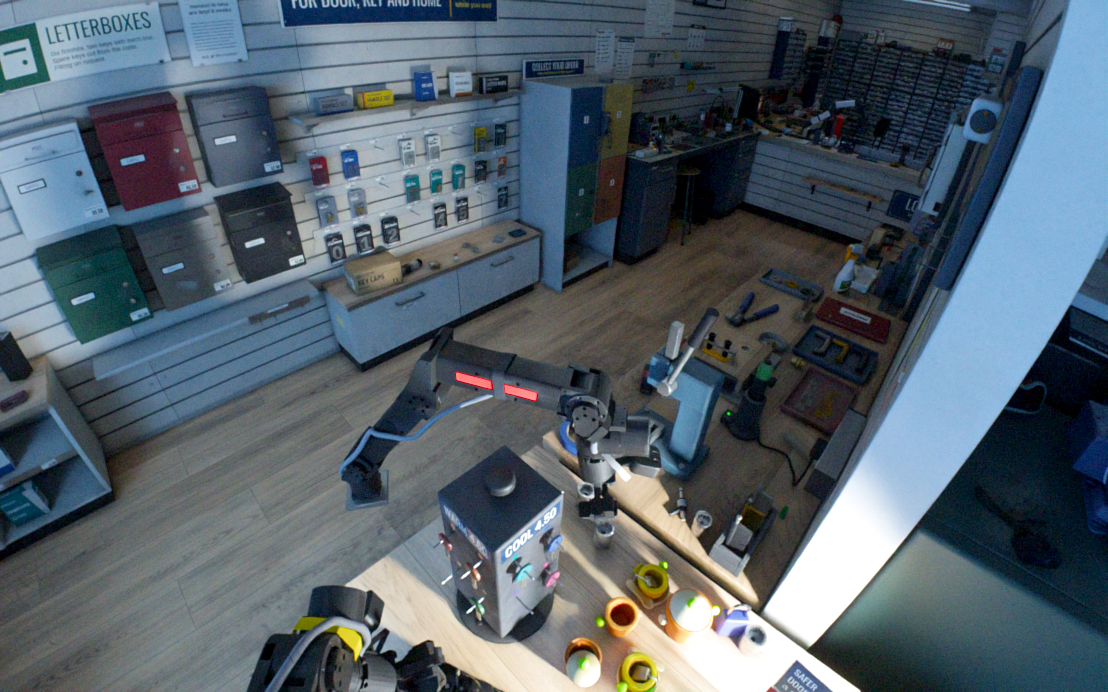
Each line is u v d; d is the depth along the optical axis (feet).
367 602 1.843
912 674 2.418
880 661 2.557
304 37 6.407
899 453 1.828
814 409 4.210
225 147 5.919
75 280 5.195
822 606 2.406
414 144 8.246
